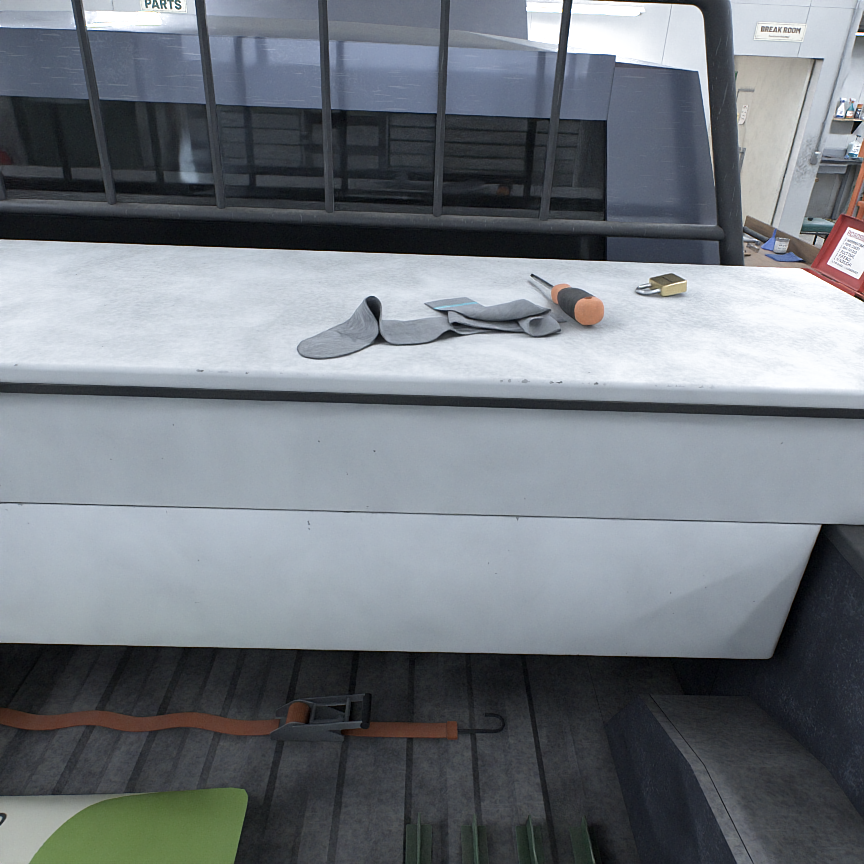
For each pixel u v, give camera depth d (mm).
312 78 1051
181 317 747
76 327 708
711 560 742
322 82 965
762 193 7080
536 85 1058
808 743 776
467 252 1601
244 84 1054
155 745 1016
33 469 681
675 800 776
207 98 973
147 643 793
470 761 1004
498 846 903
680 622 785
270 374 627
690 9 5965
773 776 727
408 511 708
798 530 724
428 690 1125
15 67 1041
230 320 745
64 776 962
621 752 977
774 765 742
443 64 954
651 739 858
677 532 724
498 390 635
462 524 717
